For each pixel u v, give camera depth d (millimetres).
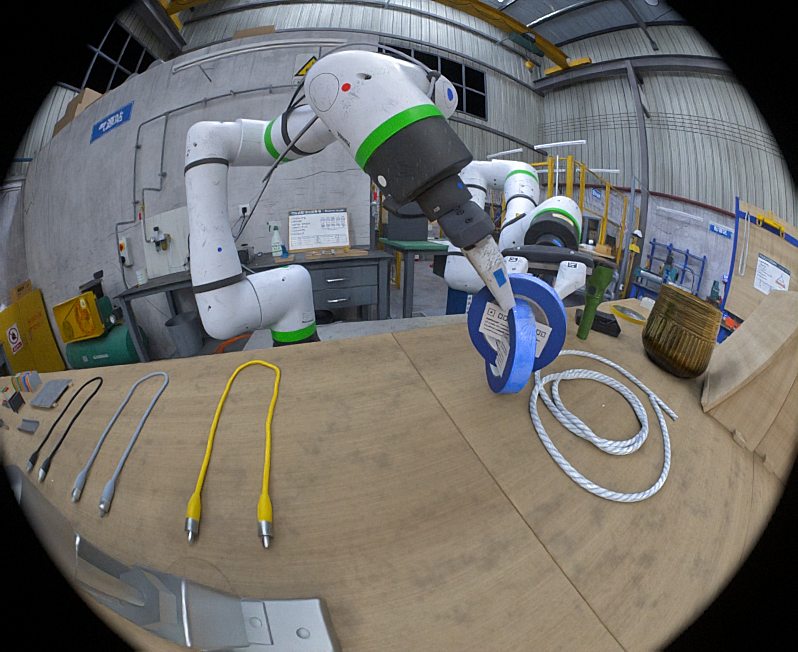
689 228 2236
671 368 258
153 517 84
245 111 1051
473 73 3953
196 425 198
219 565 78
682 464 112
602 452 175
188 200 324
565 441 200
